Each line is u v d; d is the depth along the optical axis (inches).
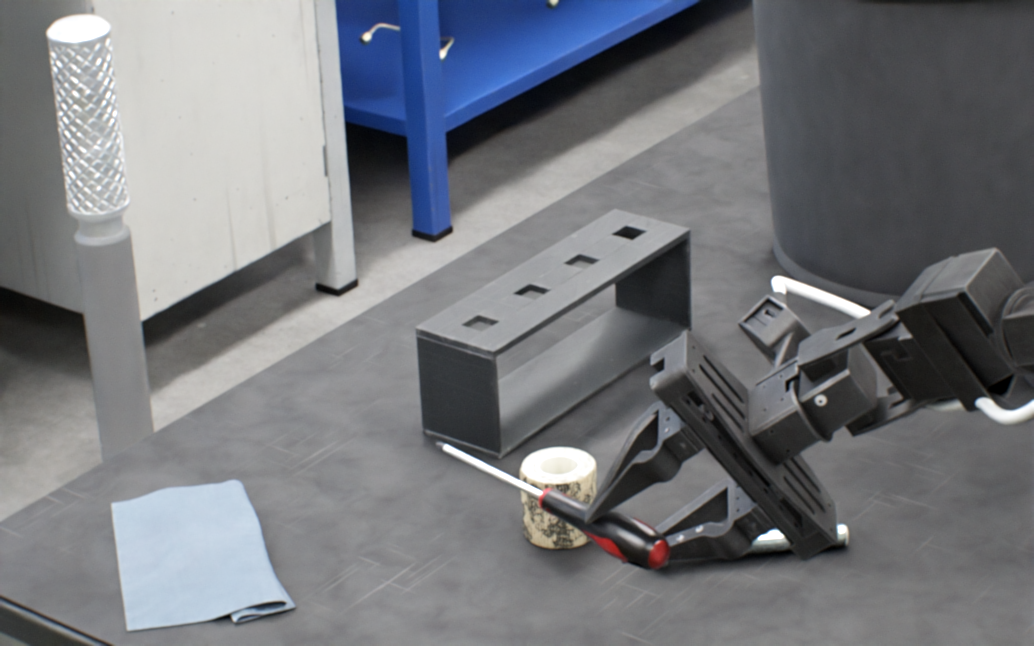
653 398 77.99
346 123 190.85
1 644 72.50
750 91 99.11
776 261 85.92
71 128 106.71
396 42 182.47
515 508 72.70
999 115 78.93
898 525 70.97
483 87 174.25
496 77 175.75
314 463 75.41
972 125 78.92
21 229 153.64
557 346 80.89
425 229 172.04
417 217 172.07
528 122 189.50
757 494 60.93
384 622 67.86
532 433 76.17
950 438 75.05
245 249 157.29
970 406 57.60
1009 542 69.90
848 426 60.60
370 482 74.31
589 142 185.76
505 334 74.60
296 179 159.49
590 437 76.07
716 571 69.35
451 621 67.78
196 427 77.60
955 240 80.80
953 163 79.50
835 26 78.64
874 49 78.28
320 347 81.87
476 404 74.89
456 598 68.75
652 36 203.92
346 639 67.23
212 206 154.11
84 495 74.30
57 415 153.10
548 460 71.13
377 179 181.59
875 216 80.94
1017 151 79.74
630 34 184.60
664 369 60.48
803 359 60.23
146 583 69.91
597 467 74.52
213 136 152.78
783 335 62.61
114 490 74.49
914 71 78.19
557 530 70.42
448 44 178.83
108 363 111.21
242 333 161.55
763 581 68.80
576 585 69.06
